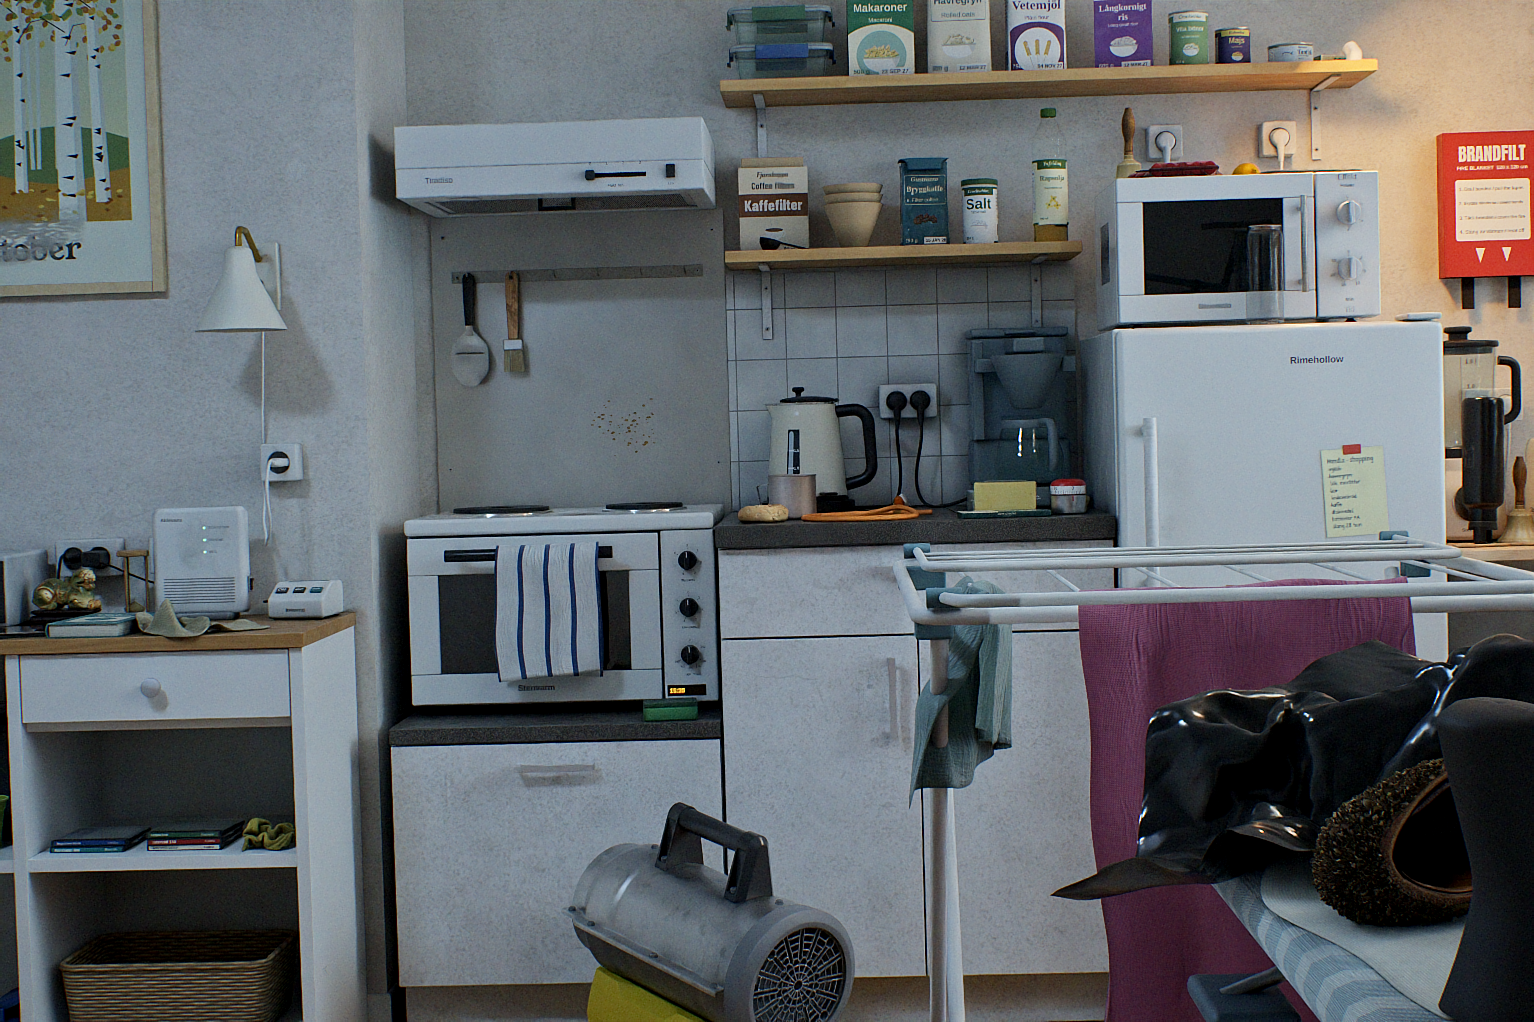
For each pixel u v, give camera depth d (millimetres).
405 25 4511
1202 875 855
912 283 4491
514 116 4512
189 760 4075
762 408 4510
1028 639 3938
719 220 4501
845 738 3955
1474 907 666
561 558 4029
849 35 4325
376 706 4076
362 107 4092
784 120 4495
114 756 4079
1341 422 3847
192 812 4078
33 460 4078
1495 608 1763
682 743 3964
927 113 4486
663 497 4526
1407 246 4467
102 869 3701
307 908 3689
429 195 4118
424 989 4062
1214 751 944
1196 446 3857
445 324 4526
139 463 4073
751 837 3577
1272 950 802
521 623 4038
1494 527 4138
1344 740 920
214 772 4074
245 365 4060
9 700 3691
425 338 4534
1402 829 817
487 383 4528
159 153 4033
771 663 3954
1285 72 4237
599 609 4041
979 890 3958
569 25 4501
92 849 3745
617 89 4503
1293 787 940
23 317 4069
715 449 4519
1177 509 3862
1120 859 1554
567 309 4517
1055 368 4262
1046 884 3954
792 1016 3523
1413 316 3845
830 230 4501
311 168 4042
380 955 4094
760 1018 3479
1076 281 4490
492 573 4111
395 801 3984
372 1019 4091
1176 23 4298
